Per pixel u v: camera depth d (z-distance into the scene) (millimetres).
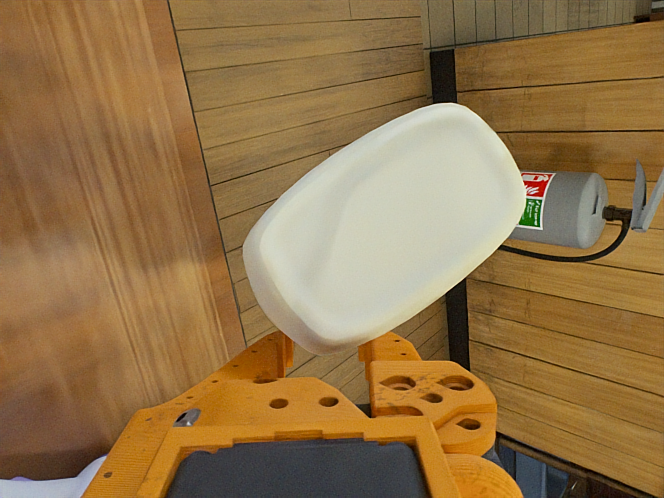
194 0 1045
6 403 222
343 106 1416
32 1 207
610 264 1503
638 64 1278
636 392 1579
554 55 1407
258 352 136
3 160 208
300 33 1264
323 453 50
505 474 66
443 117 115
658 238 1388
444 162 115
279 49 1224
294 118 1291
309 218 110
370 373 93
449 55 1631
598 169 1430
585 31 1335
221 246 294
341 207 111
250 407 79
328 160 114
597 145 1410
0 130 206
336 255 110
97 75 231
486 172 116
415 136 115
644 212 1203
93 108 231
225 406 81
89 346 246
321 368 1510
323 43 1326
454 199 114
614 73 1322
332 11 1333
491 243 114
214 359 302
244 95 1170
